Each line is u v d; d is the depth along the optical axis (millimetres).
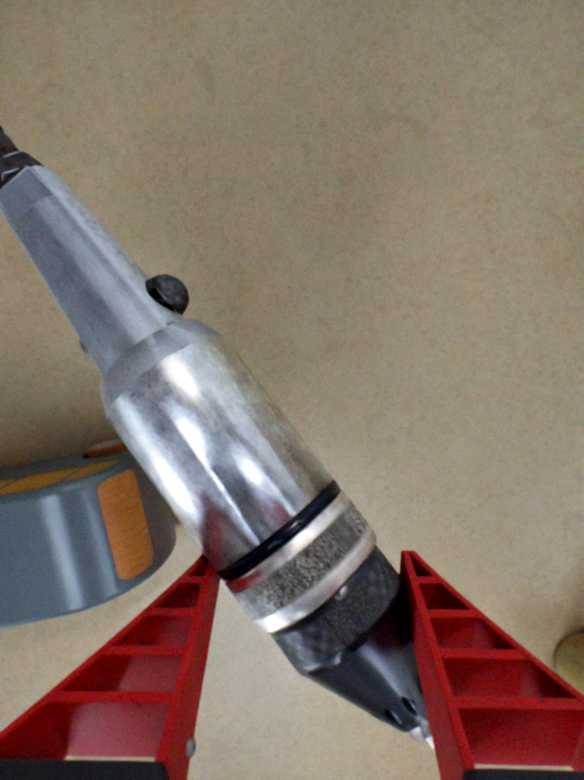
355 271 335
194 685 125
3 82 326
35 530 264
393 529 358
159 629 138
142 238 336
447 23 314
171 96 324
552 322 336
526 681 121
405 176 326
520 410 344
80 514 269
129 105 325
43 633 376
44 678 381
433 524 356
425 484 353
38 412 354
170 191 332
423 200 328
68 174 332
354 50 317
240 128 325
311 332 341
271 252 335
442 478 352
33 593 268
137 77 323
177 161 329
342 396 346
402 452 350
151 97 324
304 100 322
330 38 317
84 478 273
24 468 332
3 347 348
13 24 321
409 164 325
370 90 320
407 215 329
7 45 323
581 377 340
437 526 356
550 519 353
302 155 326
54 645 377
